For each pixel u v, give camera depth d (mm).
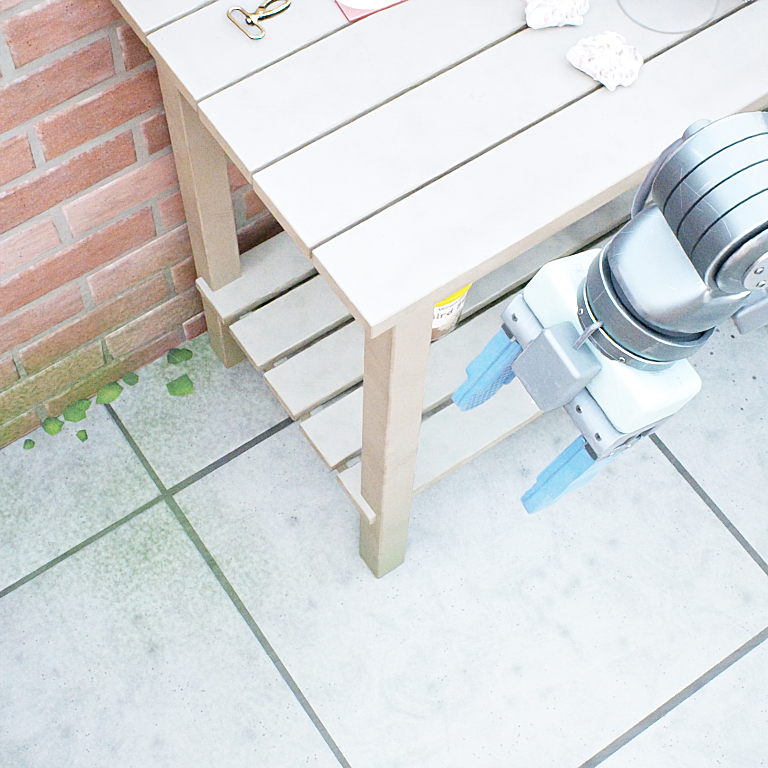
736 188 572
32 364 1685
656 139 1128
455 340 1641
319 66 1158
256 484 1781
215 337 1806
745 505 1780
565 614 1705
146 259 1652
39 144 1370
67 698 1642
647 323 633
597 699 1655
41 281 1555
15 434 1795
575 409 682
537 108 1141
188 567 1724
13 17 1212
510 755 1621
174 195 1585
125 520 1754
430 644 1683
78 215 1500
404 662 1672
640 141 1127
